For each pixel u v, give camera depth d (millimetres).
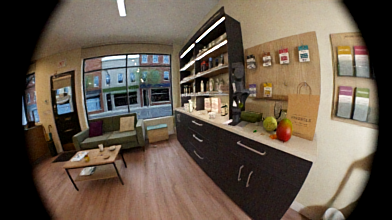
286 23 520
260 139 558
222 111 1219
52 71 826
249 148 609
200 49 1559
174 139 2667
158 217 705
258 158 585
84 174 785
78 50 1211
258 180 582
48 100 866
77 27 698
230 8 988
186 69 2152
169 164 1619
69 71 1191
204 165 1307
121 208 689
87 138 1417
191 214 776
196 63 1569
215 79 1569
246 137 671
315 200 406
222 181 974
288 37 548
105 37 1411
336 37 212
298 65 550
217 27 1069
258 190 577
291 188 367
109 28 1210
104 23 1018
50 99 905
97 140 1394
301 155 334
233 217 707
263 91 903
